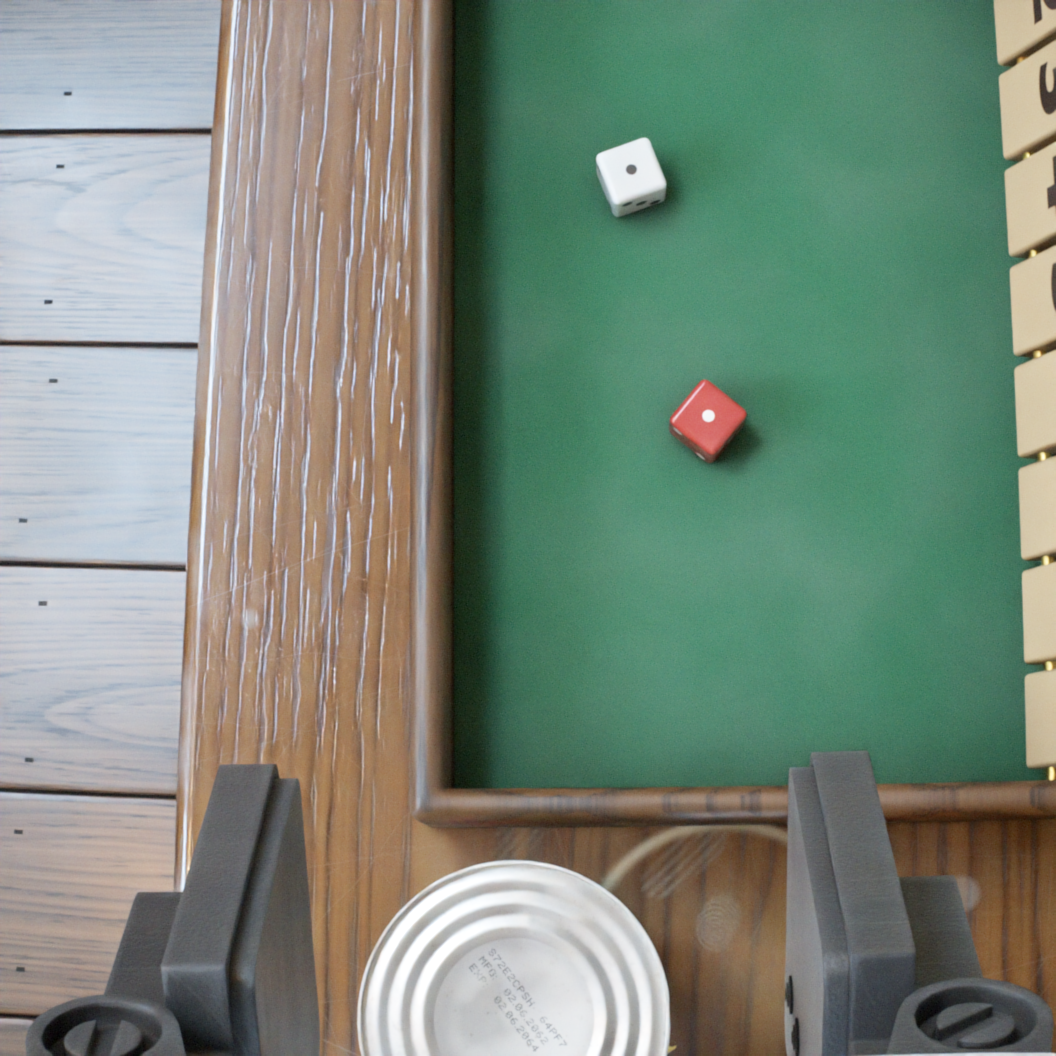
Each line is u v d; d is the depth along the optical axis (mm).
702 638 699
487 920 599
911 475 704
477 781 695
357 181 731
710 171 719
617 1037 594
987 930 693
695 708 696
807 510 703
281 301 726
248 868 210
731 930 695
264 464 719
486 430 709
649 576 702
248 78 737
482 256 717
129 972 209
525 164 721
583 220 718
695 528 703
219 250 729
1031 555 684
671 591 701
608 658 699
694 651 698
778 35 725
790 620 699
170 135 1568
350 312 725
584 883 600
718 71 723
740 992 693
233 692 709
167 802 1505
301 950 228
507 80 725
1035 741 676
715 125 721
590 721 696
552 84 724
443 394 682
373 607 712
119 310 1552
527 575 703
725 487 705
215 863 210
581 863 699
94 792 1513
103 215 1561
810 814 219
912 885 220
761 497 704
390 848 701
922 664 696
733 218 717
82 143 1569
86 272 1556
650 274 715
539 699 698
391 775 704
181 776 708
